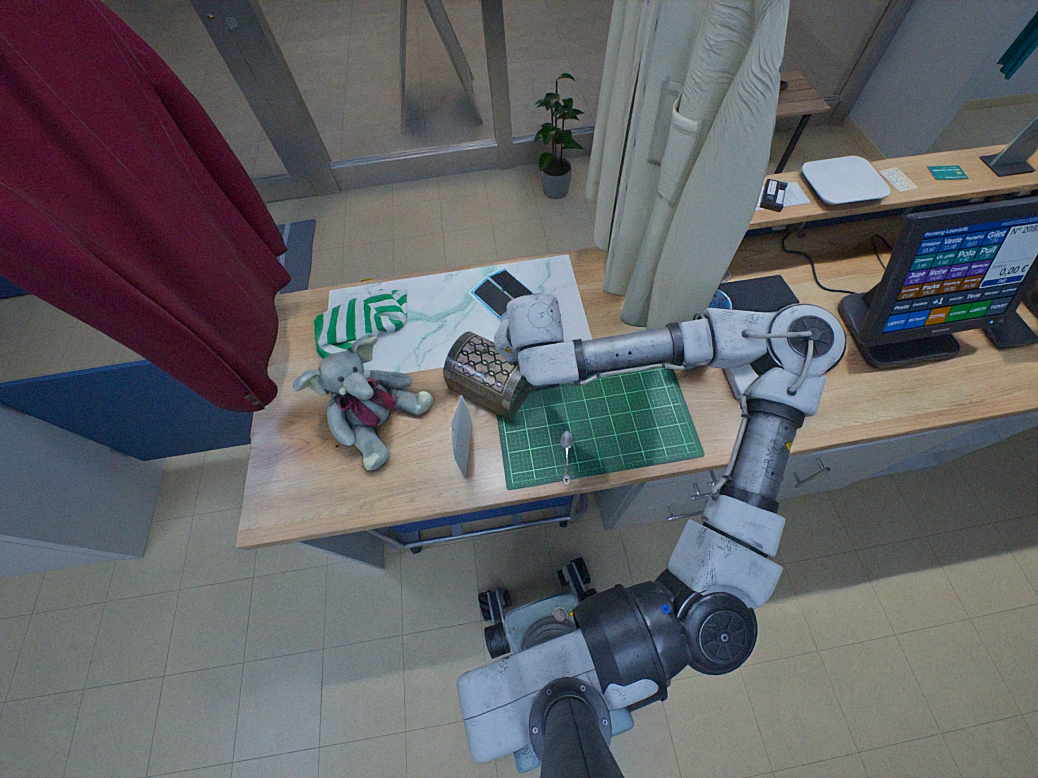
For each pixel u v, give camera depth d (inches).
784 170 109.97
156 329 25.38
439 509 37.29
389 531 66.22
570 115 93.74
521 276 49.11
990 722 57.05
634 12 27.33
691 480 46.00
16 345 93.05
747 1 18.28
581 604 22.21
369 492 38.21
